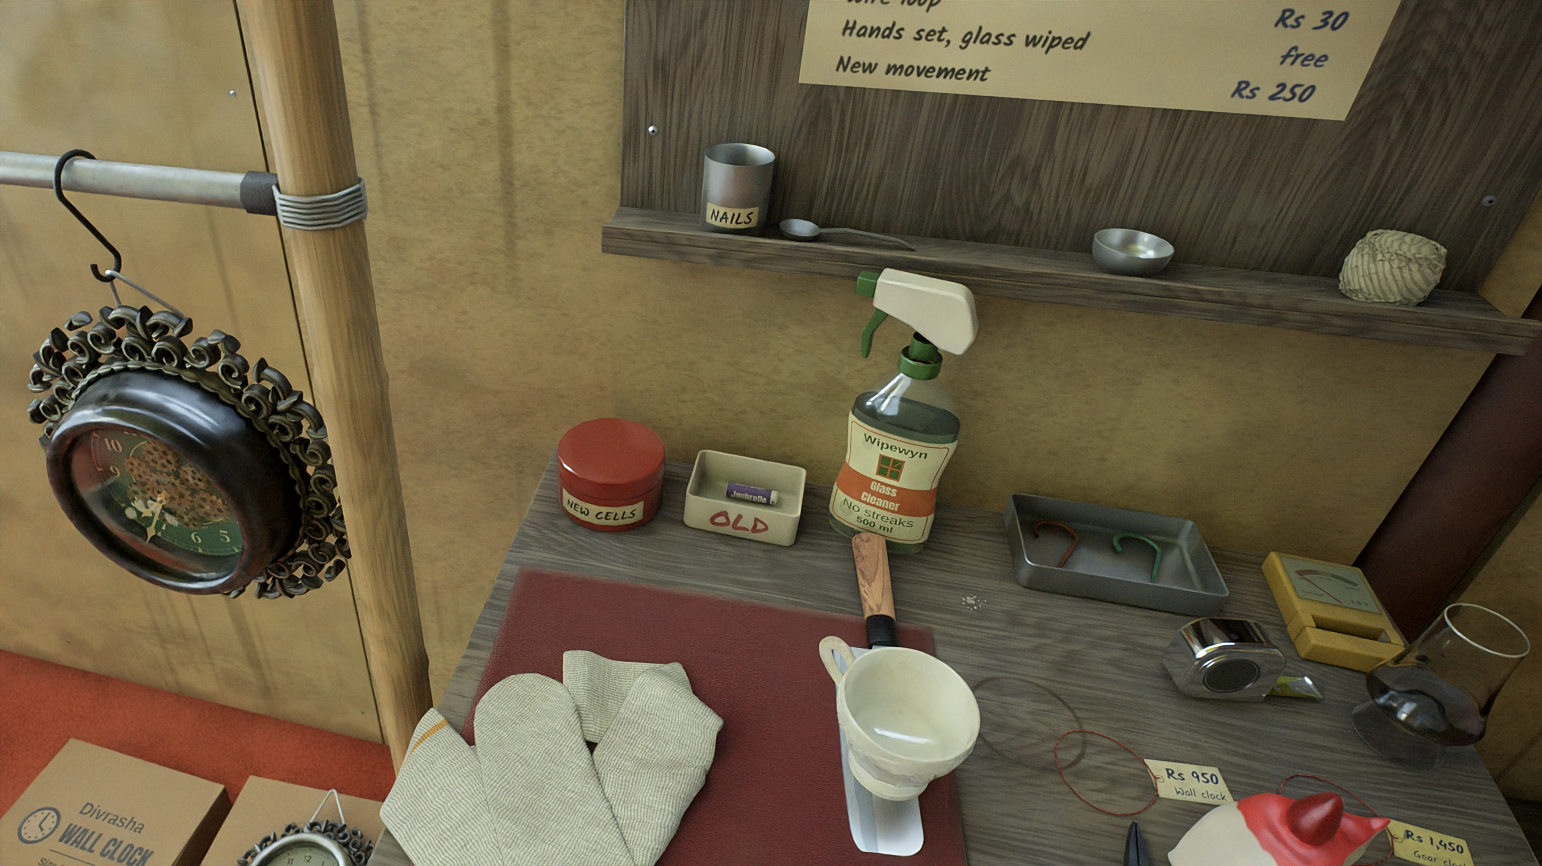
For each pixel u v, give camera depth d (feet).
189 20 2.786
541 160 2.745
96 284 3.521
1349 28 2.004
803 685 2.230
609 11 2.449
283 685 4.817
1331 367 2.472
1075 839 1.898
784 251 2.403
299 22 1.438
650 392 3.122
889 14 2.235
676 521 2.757
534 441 3.385
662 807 1.896
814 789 1.992
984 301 2.629
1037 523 2.701
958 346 2.249
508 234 2.919
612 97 2.580
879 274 2.319
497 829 1.882
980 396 2.803
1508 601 2.719
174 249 3.318
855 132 2.417
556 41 2.531
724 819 1.934
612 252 2.538
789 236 2.467
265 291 3.318
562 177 2.759
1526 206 2.100
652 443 2.758
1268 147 2.180
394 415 3.497
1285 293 2.142
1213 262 2.361
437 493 3.677
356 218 1.661
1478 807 1.942
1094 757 2.063
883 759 1.809
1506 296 2.257
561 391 3.220
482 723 2.129
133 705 5.109
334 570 2.374
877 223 2.540
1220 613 2.430
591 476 2.624
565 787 1.977
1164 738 2.103
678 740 2.076
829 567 2.588
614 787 1.964
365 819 4.208
